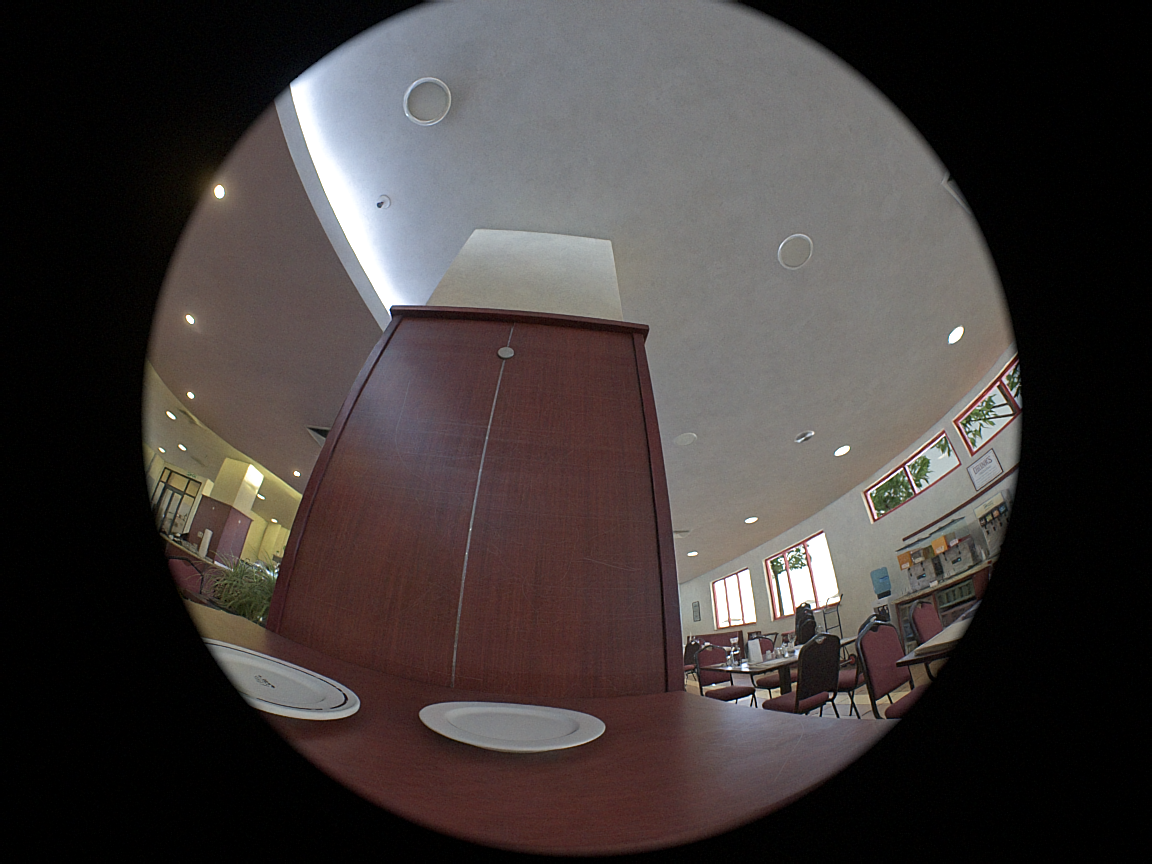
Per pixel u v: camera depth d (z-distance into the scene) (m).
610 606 0.502
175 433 3.333
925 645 0.701
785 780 0.083
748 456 3.233
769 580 5.933
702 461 3.301
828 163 1.049
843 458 3.341
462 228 1.465
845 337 1.914
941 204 0.967
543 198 1.362
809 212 1.282
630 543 0.577
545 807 0.090
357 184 1.188
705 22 0.651
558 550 0.553
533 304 1.095
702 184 1.267
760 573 6.205
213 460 4.063
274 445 2.922
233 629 0.225
